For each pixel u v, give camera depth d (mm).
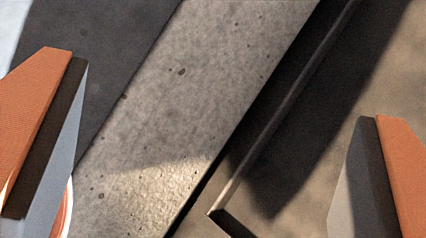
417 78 423
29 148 85
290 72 472
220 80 458
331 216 109
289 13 461
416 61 426
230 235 458
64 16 402
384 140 99
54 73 97
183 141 463
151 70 436
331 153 442
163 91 444
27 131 84
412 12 439
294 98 470
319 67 468
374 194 90
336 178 434
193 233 474
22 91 92
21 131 84
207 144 471
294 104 471
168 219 480
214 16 440
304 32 476
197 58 445
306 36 474
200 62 447
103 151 442
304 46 472
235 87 464
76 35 408
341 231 101
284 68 477
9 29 392
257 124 475
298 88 469
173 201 477
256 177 471
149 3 420
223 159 484
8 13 388
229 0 440
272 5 454
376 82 439
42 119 90
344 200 103
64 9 400
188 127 461
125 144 446
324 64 466
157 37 431
